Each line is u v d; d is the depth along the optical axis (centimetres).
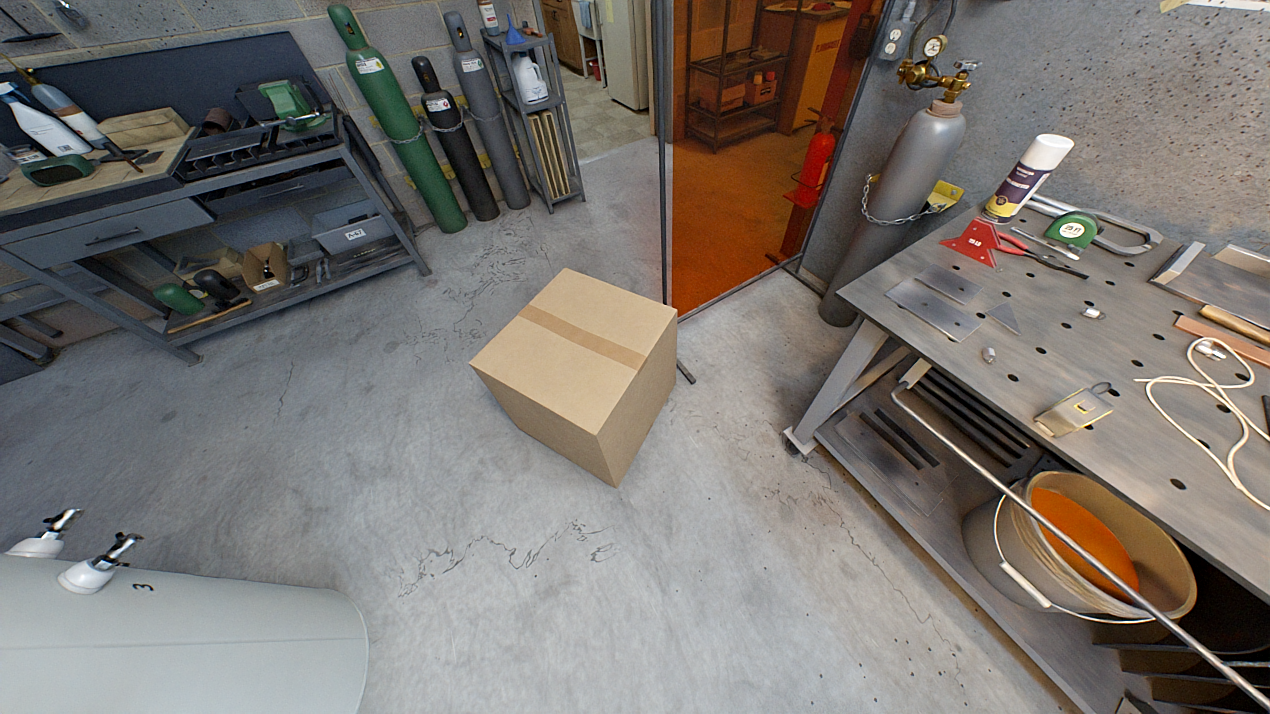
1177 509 48.1
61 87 150.5
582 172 305.2
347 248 217.5
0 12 135.2
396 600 116.6
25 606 54.5
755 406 155.3
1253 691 47.1
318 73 188.6
